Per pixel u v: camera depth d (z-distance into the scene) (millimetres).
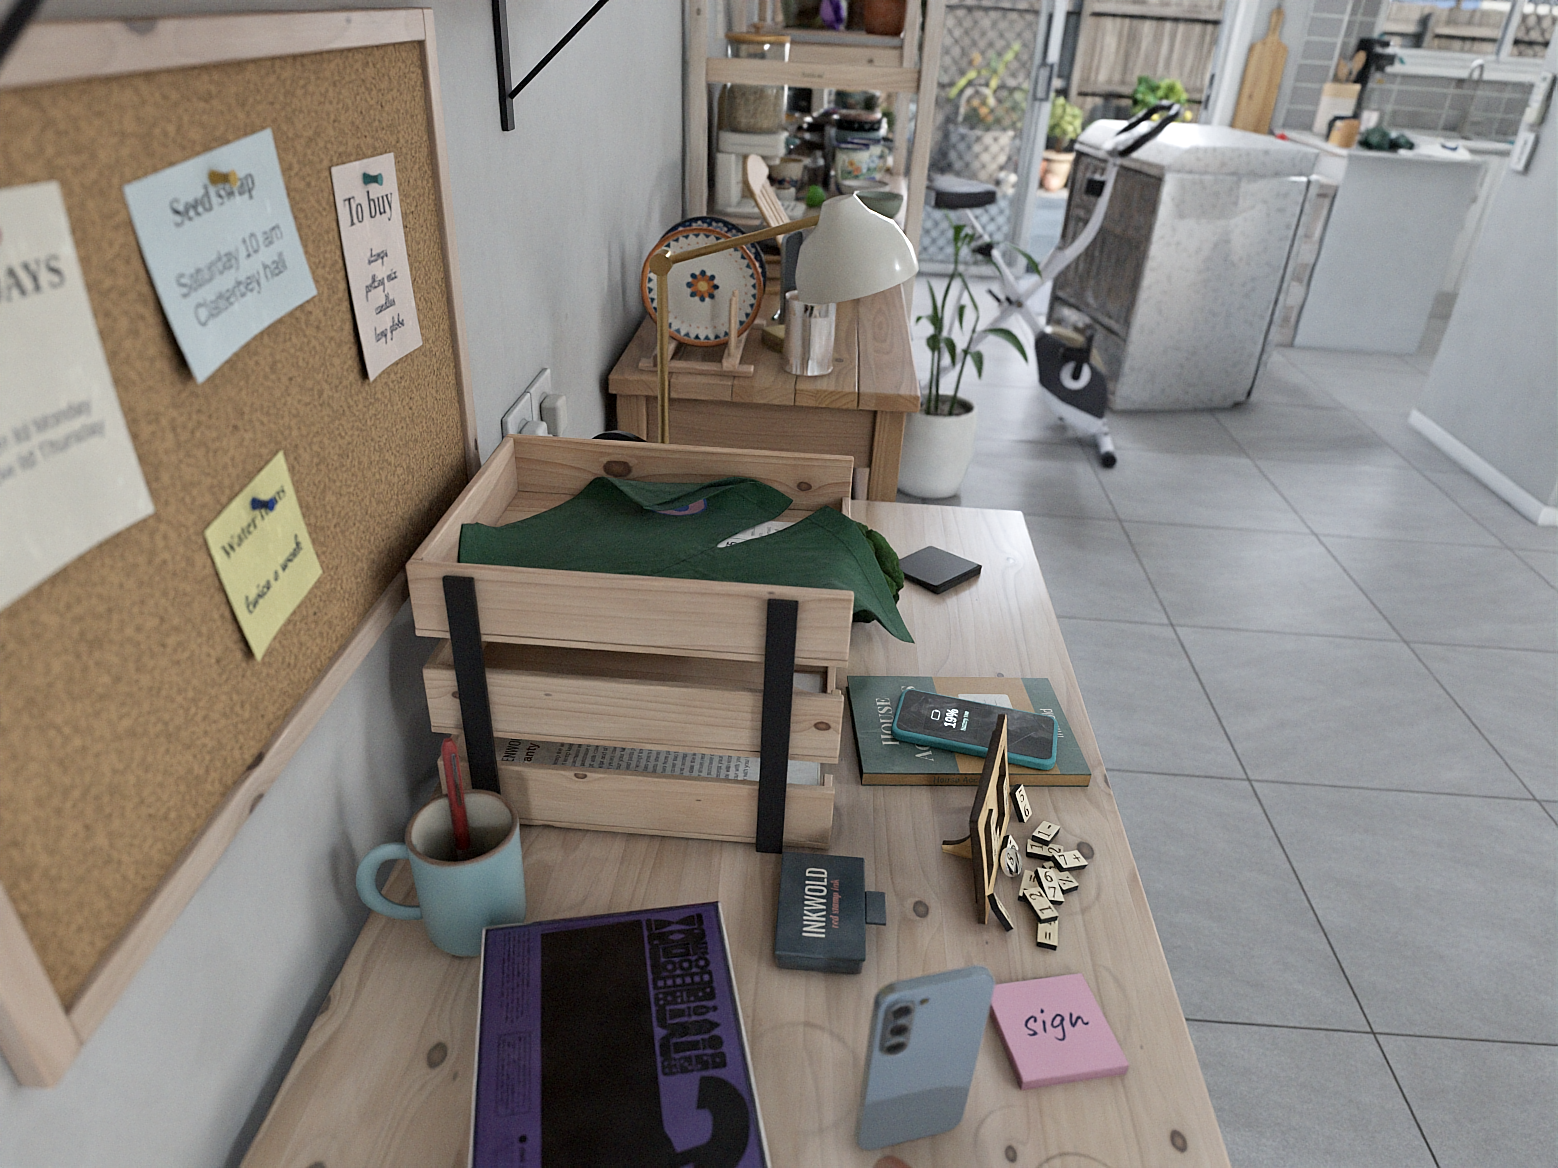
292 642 638
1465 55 5439
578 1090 593
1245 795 2047
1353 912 1787
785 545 887
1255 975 1661
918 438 3078
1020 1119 651
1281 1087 1486
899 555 1304
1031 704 1013
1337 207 4531
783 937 745
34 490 411
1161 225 3590
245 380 564
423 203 791
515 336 1087
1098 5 8524
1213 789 2059
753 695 771
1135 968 758
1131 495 3286
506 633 757
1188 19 8564
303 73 599
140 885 502
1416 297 4703
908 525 1379
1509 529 3195
